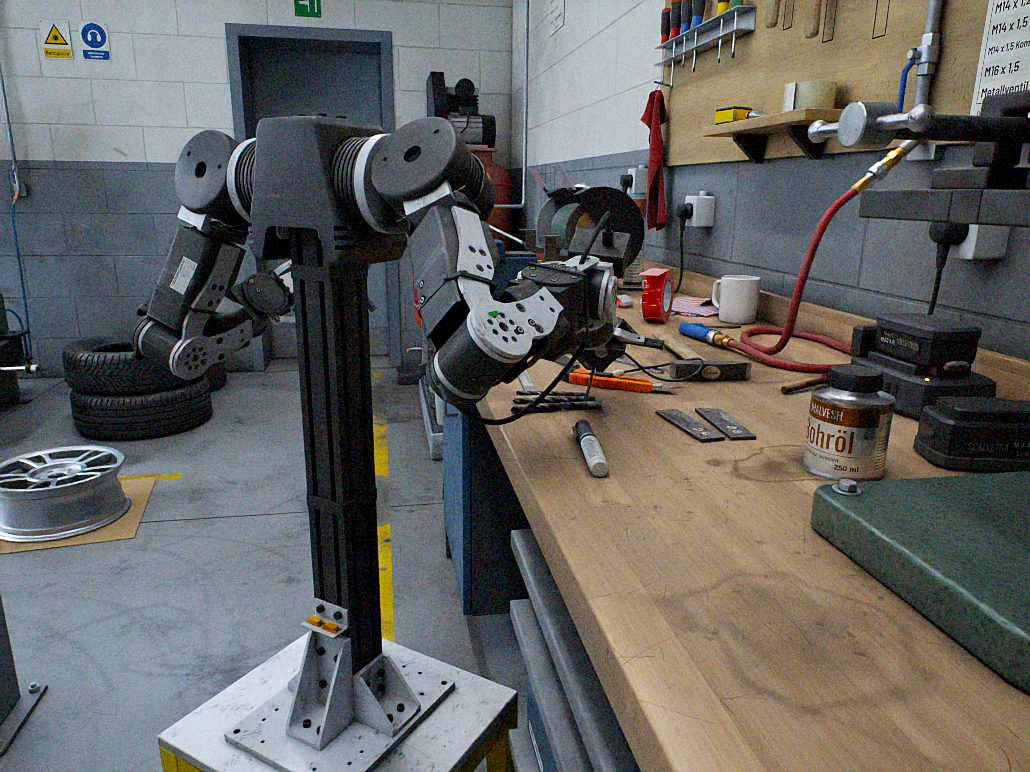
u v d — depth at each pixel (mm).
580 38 3013
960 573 460
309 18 4264
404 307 4806
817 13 1314
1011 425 712
